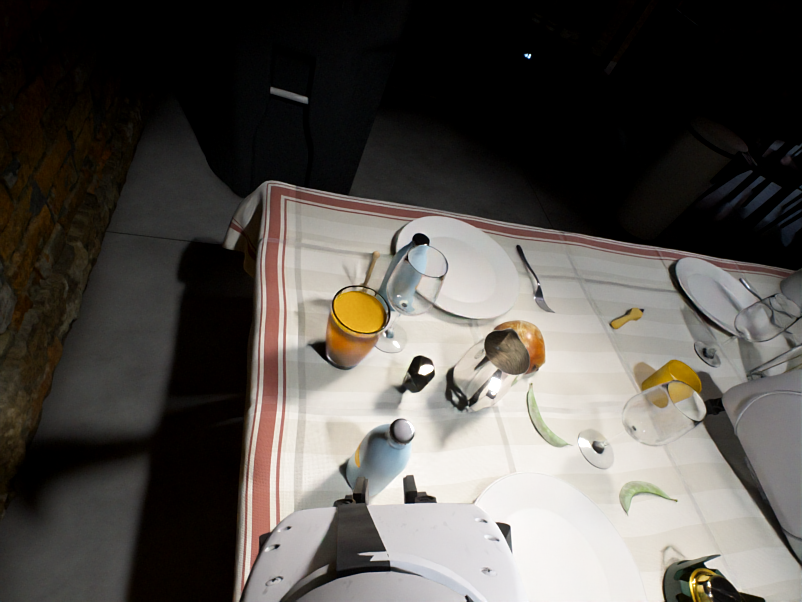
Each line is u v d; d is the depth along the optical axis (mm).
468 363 637
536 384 743
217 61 1454
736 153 2277
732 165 2312
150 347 1337
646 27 4405
